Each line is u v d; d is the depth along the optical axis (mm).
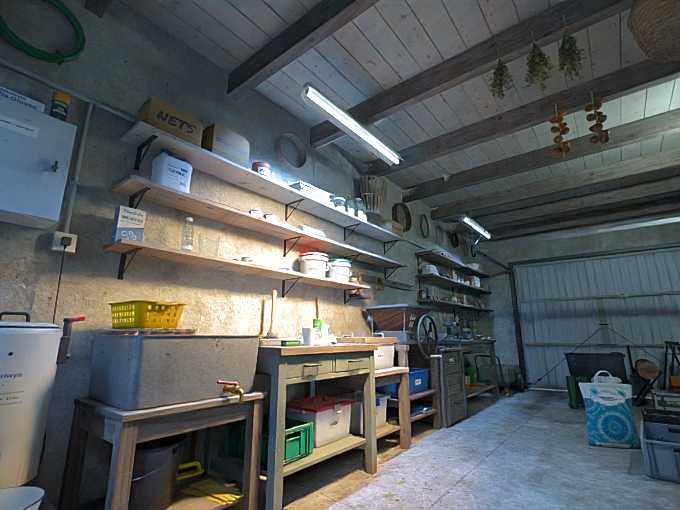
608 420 2716
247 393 1673
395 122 3126
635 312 5087
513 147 3544
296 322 2708
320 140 3086
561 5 1992
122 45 1965
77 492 1469
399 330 3240
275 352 1738
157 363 1360
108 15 1928
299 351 1808
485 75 2562
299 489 1971
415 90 2530
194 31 2190
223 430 2103
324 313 2982
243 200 2476
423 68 2494
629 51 2348
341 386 2548
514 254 6208
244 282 2380
